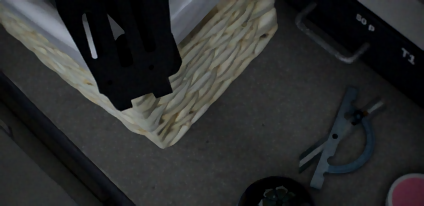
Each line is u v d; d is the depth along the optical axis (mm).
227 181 958
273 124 989
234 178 960
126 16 566
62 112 995
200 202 948
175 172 963
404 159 970
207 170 964
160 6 564
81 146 976
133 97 561
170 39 555
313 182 953
